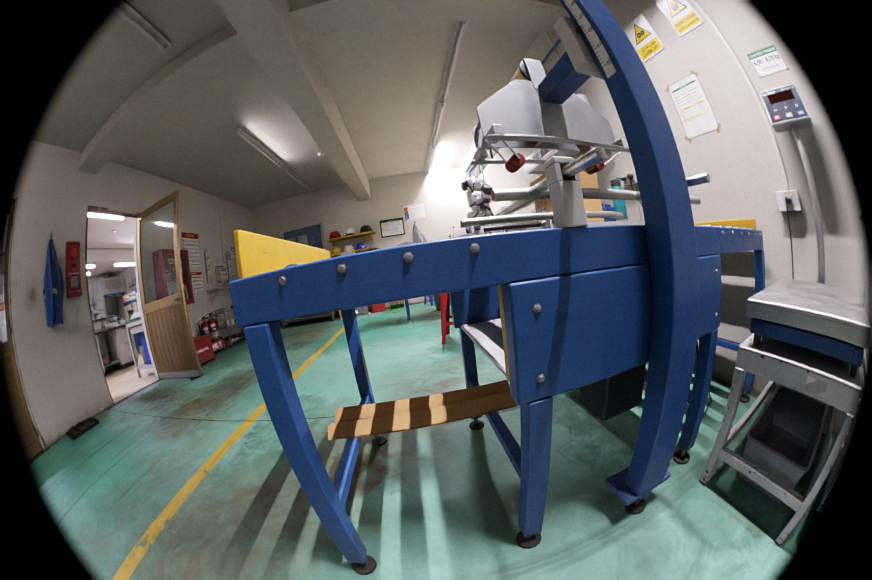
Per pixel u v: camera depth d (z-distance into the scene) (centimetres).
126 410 114.7
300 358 248.2
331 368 207.5
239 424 118.7
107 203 119.6
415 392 147.4
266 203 477.3
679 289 33.9
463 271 36.5
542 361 38.9
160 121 120.4
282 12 71.4
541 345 38.5
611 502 50.1
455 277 36.5
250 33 71.2
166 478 61.0
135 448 72.6
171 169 206.8
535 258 37.3
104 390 110.4
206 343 268.5
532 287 37.3
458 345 224.0
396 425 71.9
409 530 56.8
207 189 311.1
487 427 103.3
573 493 58.6
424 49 166.5
